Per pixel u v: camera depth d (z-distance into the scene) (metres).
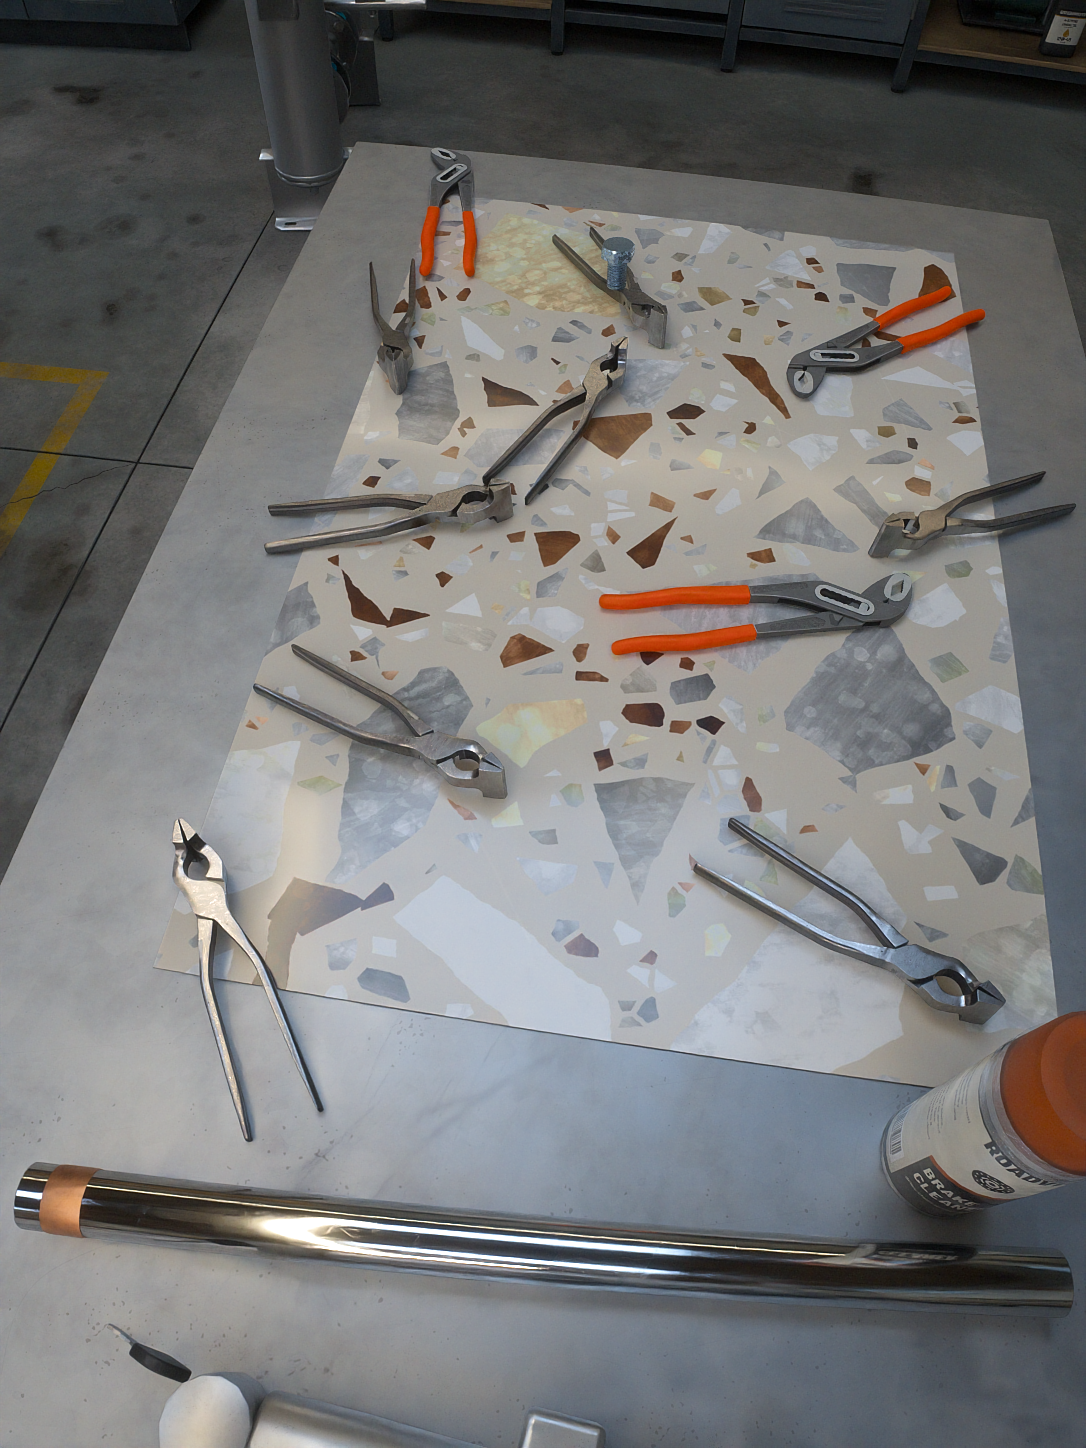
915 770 0.698
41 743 1.686
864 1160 0.562
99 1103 0.568
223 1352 0.503
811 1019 0.603
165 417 2.123
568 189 1.087
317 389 0.899
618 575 0.786
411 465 0.846
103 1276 0.520
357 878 0.646
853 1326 0.516
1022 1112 0.407
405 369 0.887
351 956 0.618
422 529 0.808
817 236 1.048
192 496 0.825
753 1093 0.581
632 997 0.608
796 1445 0.487
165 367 2.212
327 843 0.658
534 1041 0.595
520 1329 0.513
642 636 0.741
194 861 0.647
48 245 2.464
